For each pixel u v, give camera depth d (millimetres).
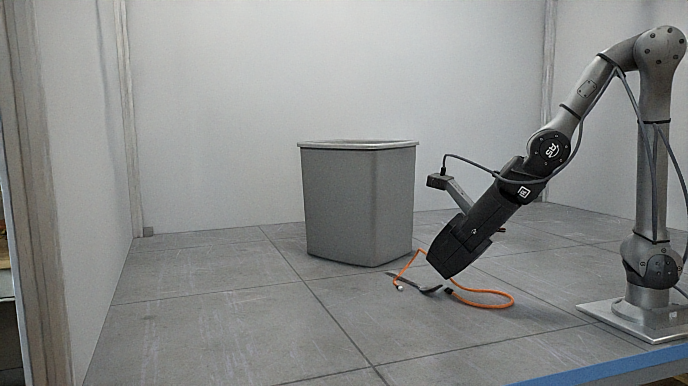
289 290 1036
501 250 1317
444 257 955
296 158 1695
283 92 1649
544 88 1988
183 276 1142
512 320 866
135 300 993
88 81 901
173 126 1548
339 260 1232
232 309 937
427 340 794
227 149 1613
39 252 458
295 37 1637
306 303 962
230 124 1605
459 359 730
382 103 1773
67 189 668
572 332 814
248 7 1574
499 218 889
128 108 1477
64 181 654
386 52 1752
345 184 1182
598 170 1794
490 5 1866
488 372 691
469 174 1938
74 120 748
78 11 848
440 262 965
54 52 648
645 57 771
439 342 786
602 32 1738
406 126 1818
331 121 1719
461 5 1825
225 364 727
